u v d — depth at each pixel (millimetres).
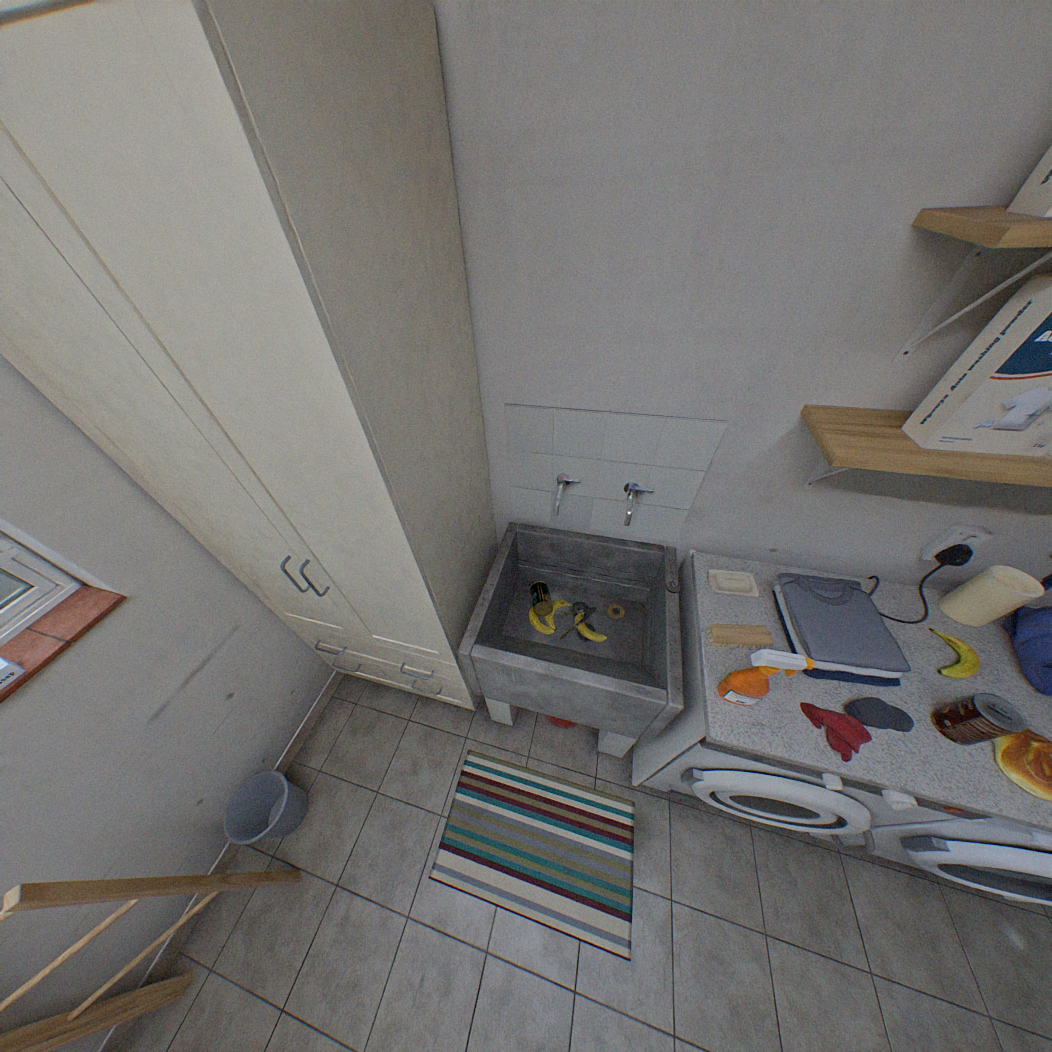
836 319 705
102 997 1035
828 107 534
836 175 577
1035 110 491
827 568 1149
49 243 473
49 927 893
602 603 1449
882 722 769
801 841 1340
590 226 703
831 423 761
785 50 509
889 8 468
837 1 473
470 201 725
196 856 1248
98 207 427
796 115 546
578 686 948
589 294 785
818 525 1046
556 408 997
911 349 704
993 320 584
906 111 518
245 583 1225
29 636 839
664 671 962
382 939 1225
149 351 565
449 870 1332
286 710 1543
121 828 1010
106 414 733
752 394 842
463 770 1553
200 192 385
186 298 485
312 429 602
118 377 640
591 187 663
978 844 904
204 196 387
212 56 301
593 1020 1086
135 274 479
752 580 1071
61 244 469
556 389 962
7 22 326
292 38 359
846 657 812
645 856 1334
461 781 1525
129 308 515
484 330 901
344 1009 1126
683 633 1139
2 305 588
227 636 1223
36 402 733
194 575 1087
